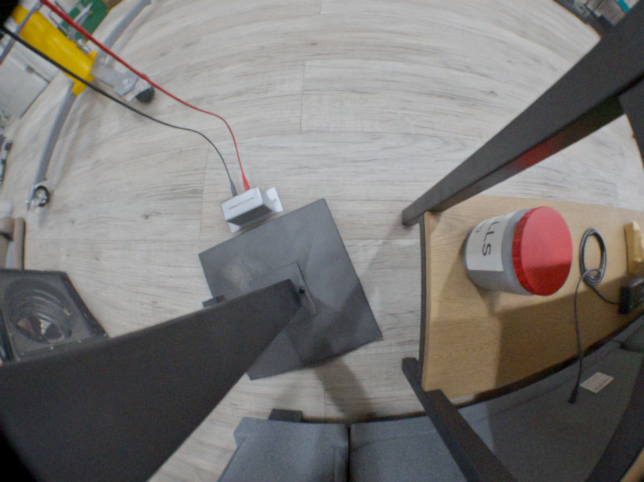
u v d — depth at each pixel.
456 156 0.430
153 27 0.508
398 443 0.226
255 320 0.187
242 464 0.173
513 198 0.287
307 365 0.387
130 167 0.434
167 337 0.083
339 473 0.188
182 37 0.486
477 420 0.237
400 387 0.380
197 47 0.476
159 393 0.061
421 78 0.452
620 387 0.129
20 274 0.208
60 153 0.453
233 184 0.386
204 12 0.501
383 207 0.418
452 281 0.275
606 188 0.426
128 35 0.515
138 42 0.500
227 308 0.151
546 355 0.258
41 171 0.356
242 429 0.244
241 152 0.432
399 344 0.391
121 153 0.440
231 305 0.159
